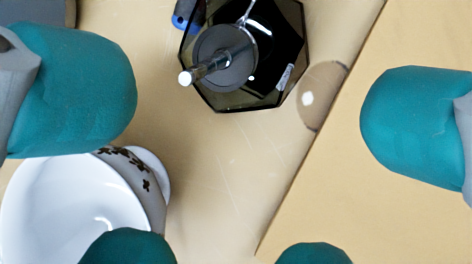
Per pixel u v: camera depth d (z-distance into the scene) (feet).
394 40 0.806
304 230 0.846
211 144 0.928
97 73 0.219
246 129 0.915
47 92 0.192
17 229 0.771
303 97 0.894
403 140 0.243
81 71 0.210
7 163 1.014
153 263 0.243
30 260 0.776
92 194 0.907
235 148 0.920
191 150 0.936
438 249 0.808
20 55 0.185
